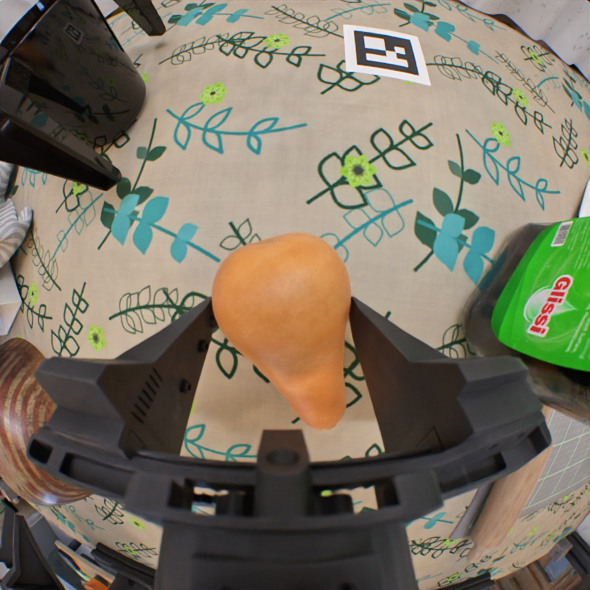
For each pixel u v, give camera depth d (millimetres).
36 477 118
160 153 159
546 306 83
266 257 101
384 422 91
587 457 144
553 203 138
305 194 154
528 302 96
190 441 173
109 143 156
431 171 147
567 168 132
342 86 146
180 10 145
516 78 128
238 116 153
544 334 76
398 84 142
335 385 126
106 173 126
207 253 161
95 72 88
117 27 150
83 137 129
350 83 145
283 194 155
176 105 155
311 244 104
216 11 144
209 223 160
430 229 150
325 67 145
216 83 152
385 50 139
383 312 156
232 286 99
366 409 162
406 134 146
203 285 163
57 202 169
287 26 143
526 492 113
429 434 61
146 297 167
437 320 154
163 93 155
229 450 171
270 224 157
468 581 167
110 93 112
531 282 101
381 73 142
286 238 109
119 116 136
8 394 128
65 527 218
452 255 150
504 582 685
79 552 1103
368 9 135
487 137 140
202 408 170
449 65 136
